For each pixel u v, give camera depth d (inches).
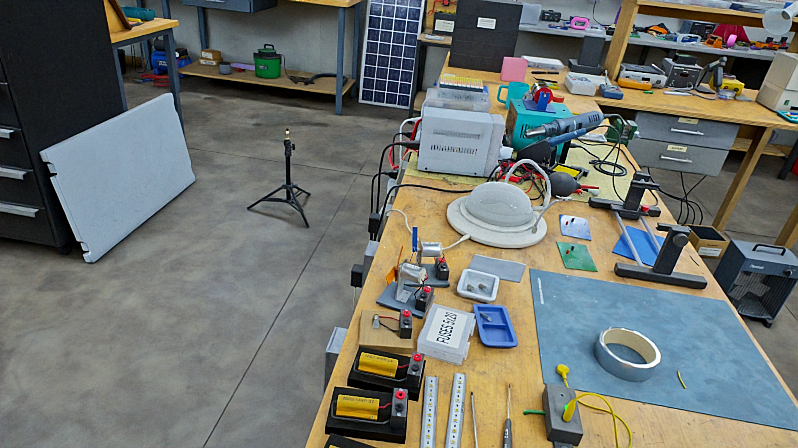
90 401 64.21
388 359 27.35
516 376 28.84
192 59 196.55
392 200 120.30
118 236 94.34
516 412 26.61
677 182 146.90
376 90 183.35
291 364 72.70
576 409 25.85
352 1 156.63
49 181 81.64
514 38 93.24
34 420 61.16
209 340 75.30
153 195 104.07
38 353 70.17
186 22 189.71
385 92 183.12
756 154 107.91
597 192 50.76
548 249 41.41
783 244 93.96
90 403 63.95
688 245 44.20
